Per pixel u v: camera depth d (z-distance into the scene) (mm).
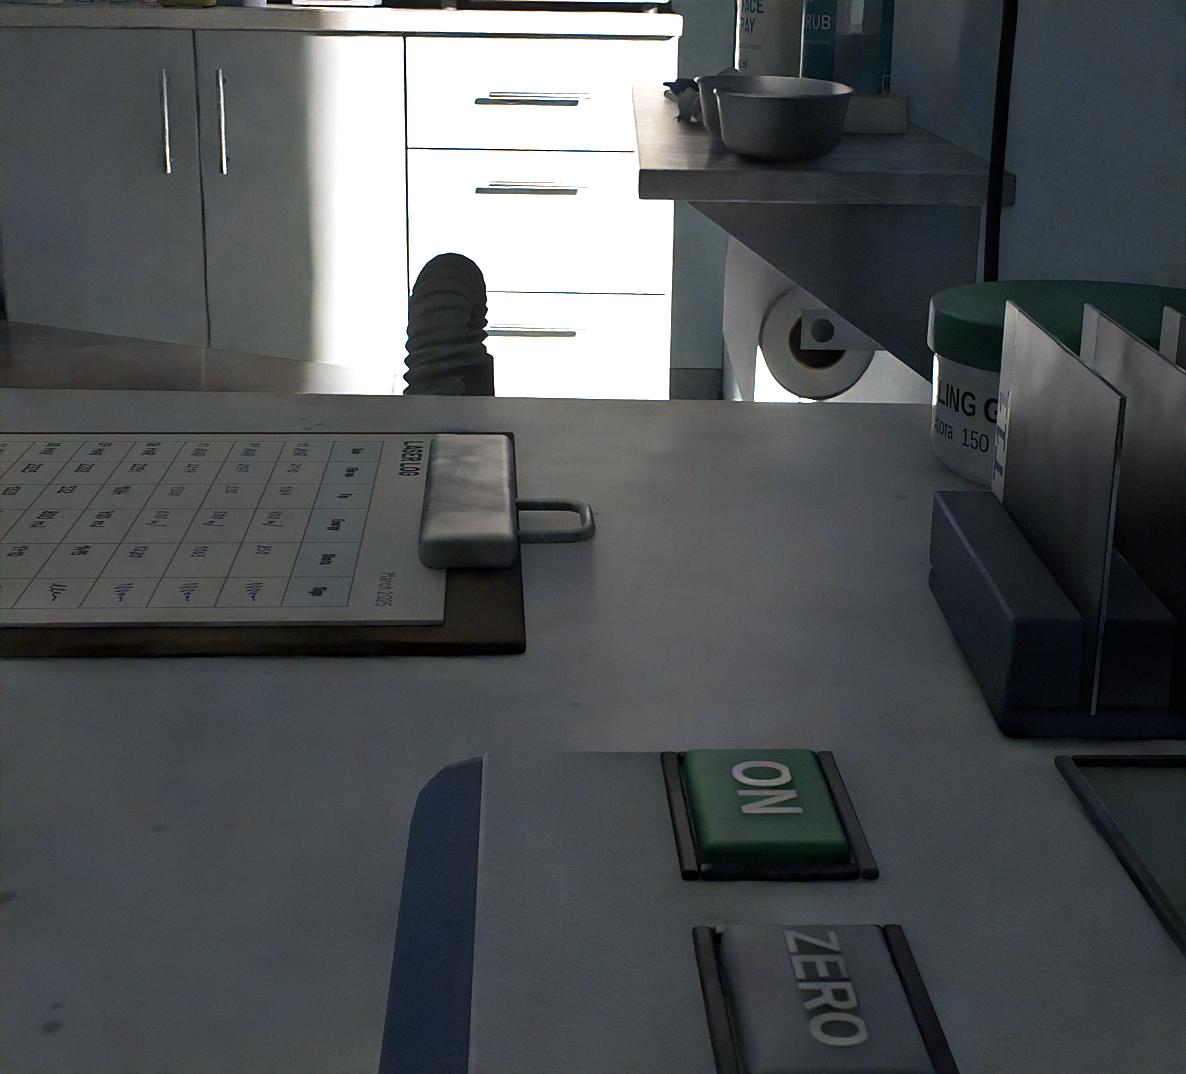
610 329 3153
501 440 457
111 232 3113
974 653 338
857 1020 159
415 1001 174
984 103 1127
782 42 1430
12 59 3032
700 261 3712
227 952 241
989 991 171
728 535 423
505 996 169
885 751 224
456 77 3034
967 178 1025
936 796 212
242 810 281
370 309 3147
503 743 307
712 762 212
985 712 323
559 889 189
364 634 348
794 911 185
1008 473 373
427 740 308
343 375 2255
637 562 403
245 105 3050
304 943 243
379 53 3024
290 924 248
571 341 3160
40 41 3023
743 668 342
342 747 305
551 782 214
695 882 191
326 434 492
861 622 368
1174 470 314
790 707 324
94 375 2233
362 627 351
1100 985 172
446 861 199
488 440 456
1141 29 791
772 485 466
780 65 1435
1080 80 894
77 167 3082
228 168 3080
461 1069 160
